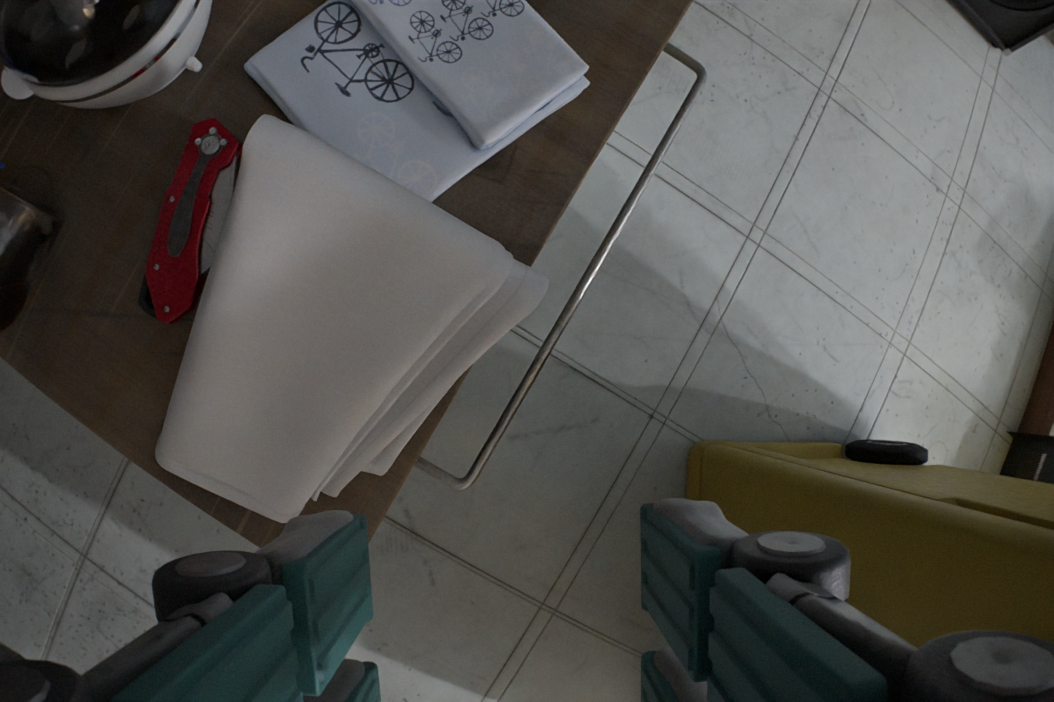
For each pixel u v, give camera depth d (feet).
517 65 1.241
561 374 4.062
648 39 1.329
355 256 0.704
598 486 4.063
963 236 4.497
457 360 0.843
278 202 0.646
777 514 2.843
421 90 1.248
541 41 1.241
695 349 4.173
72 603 3.607
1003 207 4.575
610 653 4.032
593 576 4.038
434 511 3.937
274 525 1.200
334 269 0.717
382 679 3.851
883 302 4.368
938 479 3.012
